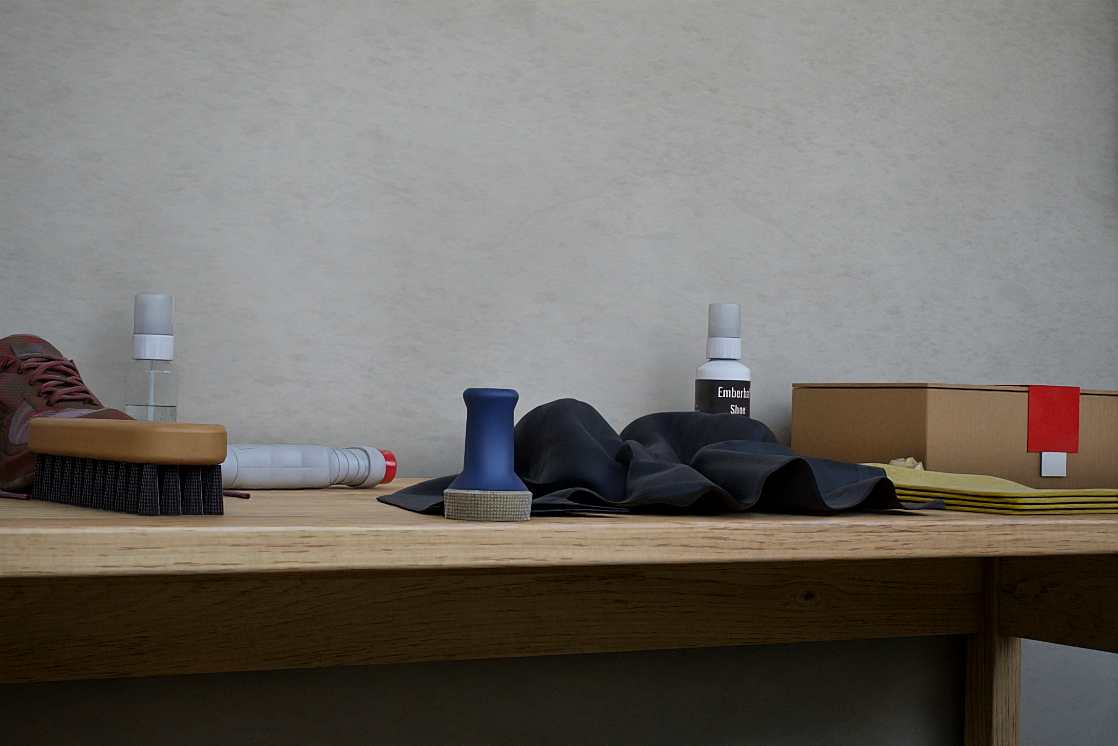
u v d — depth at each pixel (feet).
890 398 4.400
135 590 3.866
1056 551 3.233
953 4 5.261
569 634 4.436
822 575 4.854
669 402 4.731
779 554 2.904
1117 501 3.578
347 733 4.246
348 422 4.250
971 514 3.310
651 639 4.563
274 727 4.151
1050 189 5.466
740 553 2.863
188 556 2.388
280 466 3.468
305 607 4.071
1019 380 5.395
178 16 4.037
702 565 4.647
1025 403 4.415
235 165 4.106
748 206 4.868
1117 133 5.620
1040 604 4.995
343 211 4.246
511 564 2.647
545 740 4.529
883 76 5.120
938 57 5.230
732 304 4.528
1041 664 5.439
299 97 4.188
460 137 4.409
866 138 5.086
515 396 2.721
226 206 4.094
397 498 3.129
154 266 4.006
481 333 4.438
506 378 4.474
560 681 4.553
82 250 3.922
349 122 4.254
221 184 4.088
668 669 4.726
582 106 4.593
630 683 4.663
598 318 4.616
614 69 4.644
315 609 4.084
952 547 3.101
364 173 4.274
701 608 4.644
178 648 3.916
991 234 5.337
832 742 5.014
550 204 4.543
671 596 4.596
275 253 4.156
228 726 4.092
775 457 3.044
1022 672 5.397
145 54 3.997
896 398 4.379
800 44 4.964
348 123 4.253
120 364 3.965
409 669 4.332
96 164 3.939
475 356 4.429
